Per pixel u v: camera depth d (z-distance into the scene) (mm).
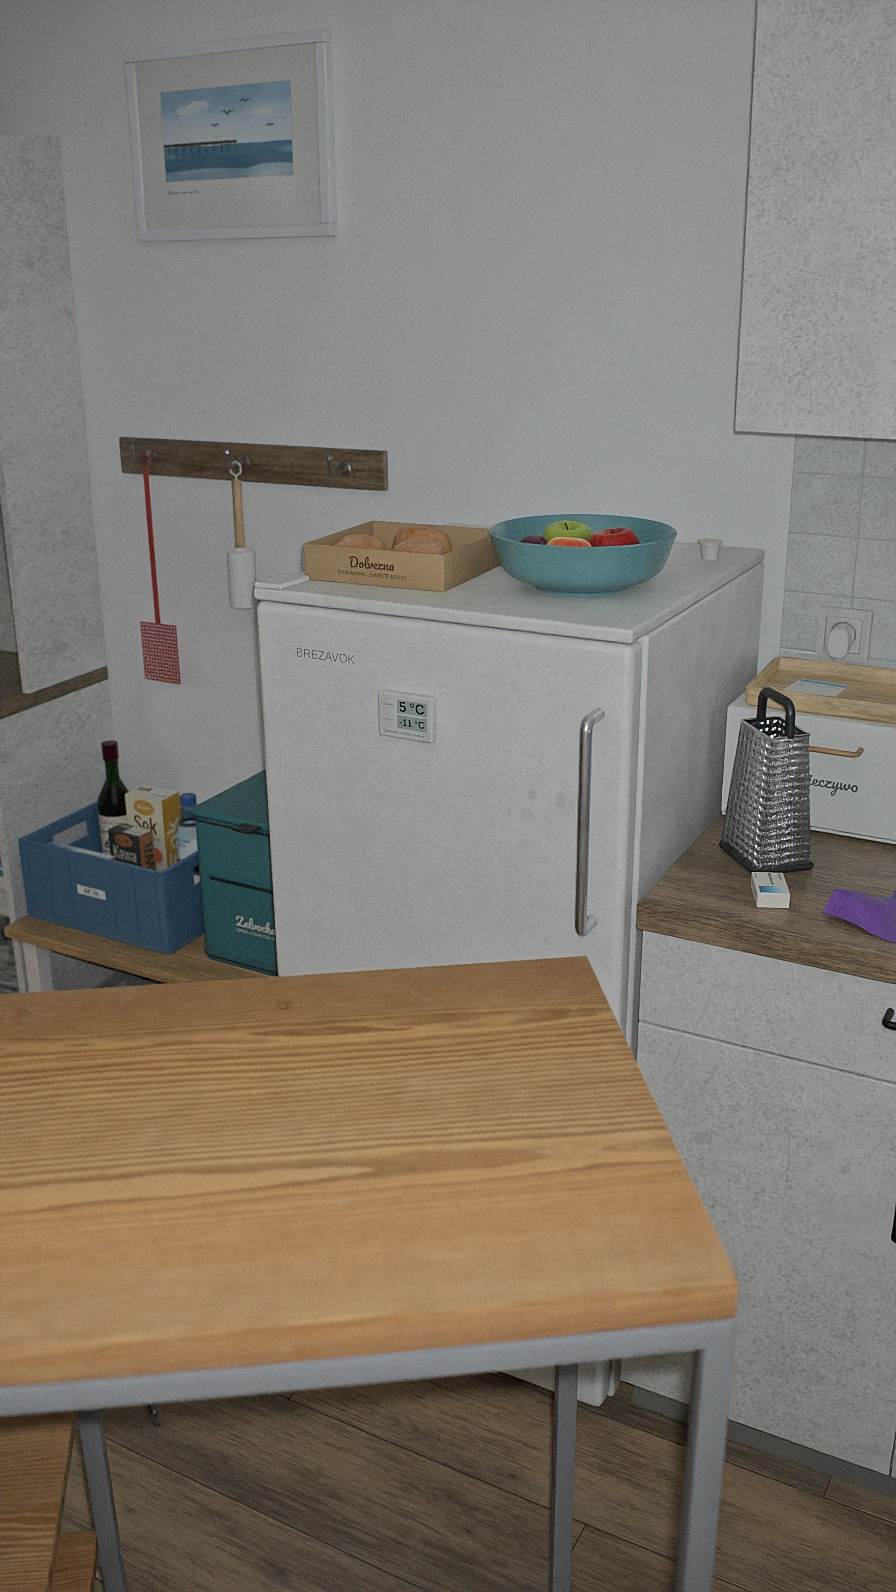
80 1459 2023
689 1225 1016
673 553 2062
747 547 2156
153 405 2615
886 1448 1841
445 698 1778
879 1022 1650
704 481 2155
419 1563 1853
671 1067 1813
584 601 1768
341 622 1817
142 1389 928
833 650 2090
